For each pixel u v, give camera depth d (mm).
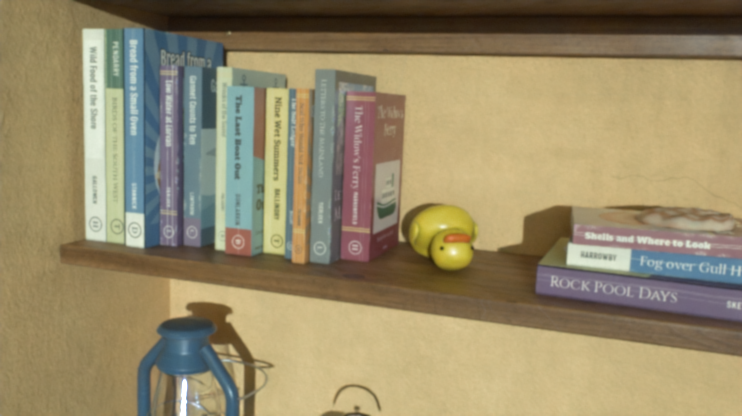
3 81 687
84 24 785
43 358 769
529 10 720
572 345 813
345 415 783
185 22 904
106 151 771
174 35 777
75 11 770
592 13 722
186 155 770
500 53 782
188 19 902
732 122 732
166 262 718
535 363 830
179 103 757
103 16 812
